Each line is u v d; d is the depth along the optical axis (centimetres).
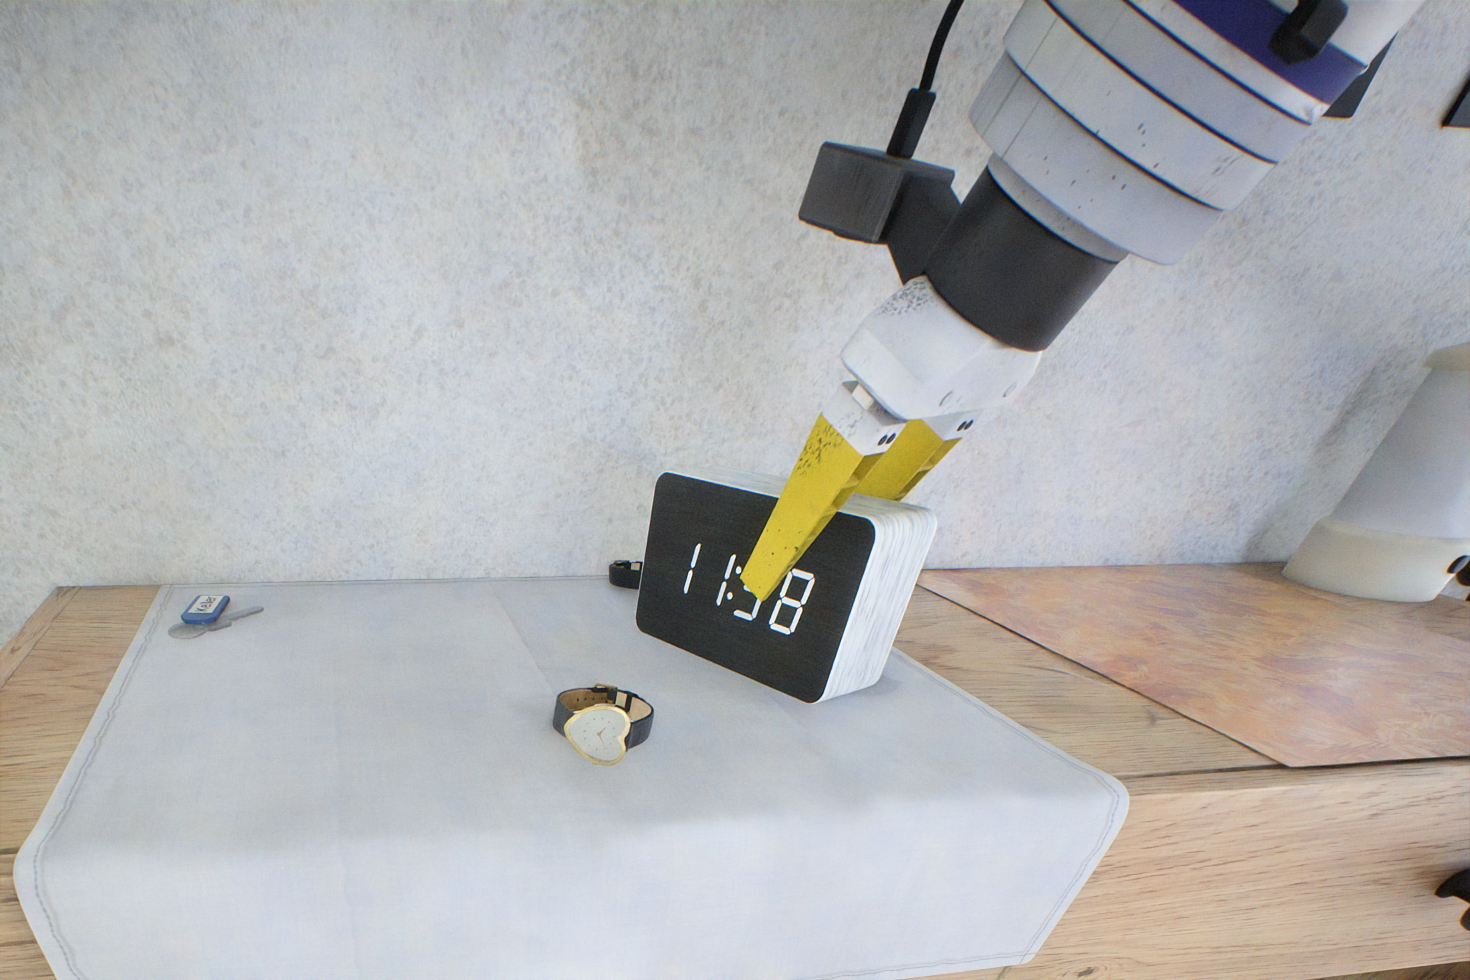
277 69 39.3
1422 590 58.6
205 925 29.4
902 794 33.0
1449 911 44.9
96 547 52.3
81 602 50.7
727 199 45.7
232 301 45.0
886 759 35.8
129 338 45.4
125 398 47.2
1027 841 34.0
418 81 40.4
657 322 49.1
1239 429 59.9
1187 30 21.1
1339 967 47.1
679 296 48.4
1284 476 63.1
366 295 45.9
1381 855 40.1
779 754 35.9
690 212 45.8
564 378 50.3
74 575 53.3
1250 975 46.0
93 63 38.2
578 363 49.9
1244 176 23.6
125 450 49.0
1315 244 52.3
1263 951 44.4
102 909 28.3
